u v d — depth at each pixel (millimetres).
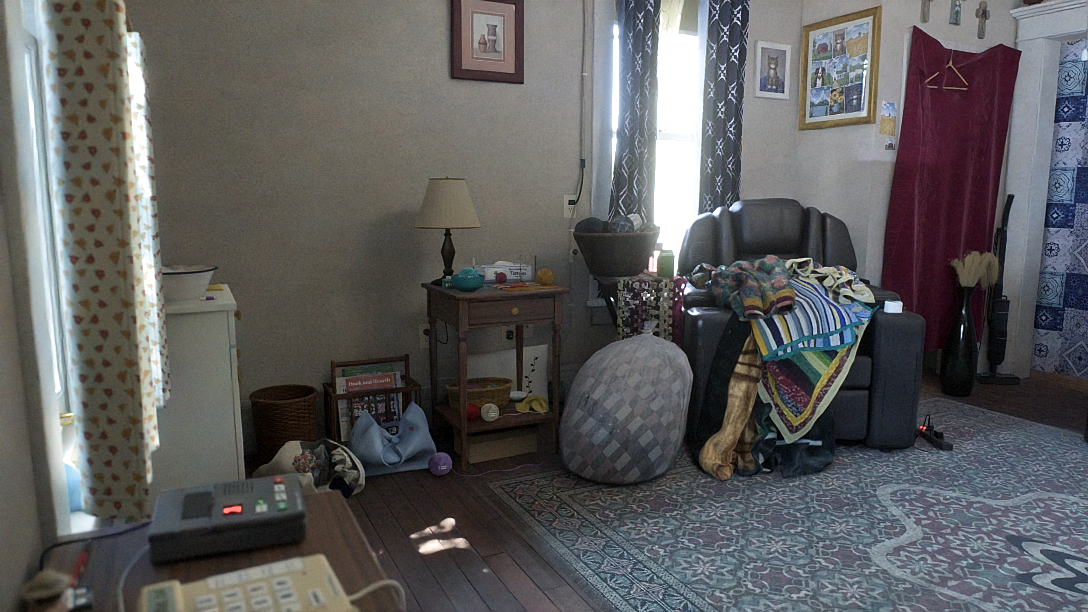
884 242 3848
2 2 881
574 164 3550
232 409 2012
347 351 3169
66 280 1043
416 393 3116
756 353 2889
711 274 3190
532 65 3377
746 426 2936
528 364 3439
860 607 1883
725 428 2871
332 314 3117
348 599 795
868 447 3117
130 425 1069
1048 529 2318
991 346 4234
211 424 1992
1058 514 2430
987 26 4007
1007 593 1939
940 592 1950
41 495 976
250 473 2814
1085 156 4074
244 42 2812
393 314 3241
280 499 967
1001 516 2421
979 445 3134
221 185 2847
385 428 3049
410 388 3037
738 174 3874
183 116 2752
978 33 3966
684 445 3147
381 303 3209
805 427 2871
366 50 3028
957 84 3920
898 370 2922
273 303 3000
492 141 3340
